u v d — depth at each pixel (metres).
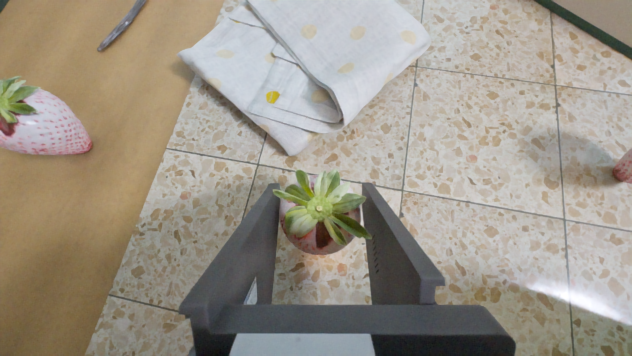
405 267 0.059
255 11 0.183
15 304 0.143
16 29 0.202
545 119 0.160
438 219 0.145
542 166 0.152
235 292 0.058
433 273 0.051
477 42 0.179
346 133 0.163
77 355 0.134
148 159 0.165
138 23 0.199
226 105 0.173
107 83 0.183
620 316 0.128
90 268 0.147
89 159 0.167
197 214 0.152
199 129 0.168
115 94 0.180
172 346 0.133
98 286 0.144
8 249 0.152
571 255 0.137
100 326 0.137
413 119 0.164
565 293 0.132
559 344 0.126
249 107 0.154
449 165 0.154
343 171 0.156
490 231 0.142
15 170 0.167
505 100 0.165
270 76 0.166
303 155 0.160
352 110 0.138
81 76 0.186
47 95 0.134
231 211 0.152
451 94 0.168
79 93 0.182
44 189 0.162
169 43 0.192
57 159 0.168
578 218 0.142
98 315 0.139
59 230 0.154
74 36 0.197
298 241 0.103
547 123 0.159
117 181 0.161
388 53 0.148
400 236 0.066
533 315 0.130
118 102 0.178
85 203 0.158
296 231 0.100
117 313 0.138
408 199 0.149
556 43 0.176
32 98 0.128
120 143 0.169
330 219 0.100
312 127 0.148
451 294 0.134
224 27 0.186
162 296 0.140
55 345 0.136
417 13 0.189
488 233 0.142
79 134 0.151
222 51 0.174
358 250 0.142
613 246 0.138
